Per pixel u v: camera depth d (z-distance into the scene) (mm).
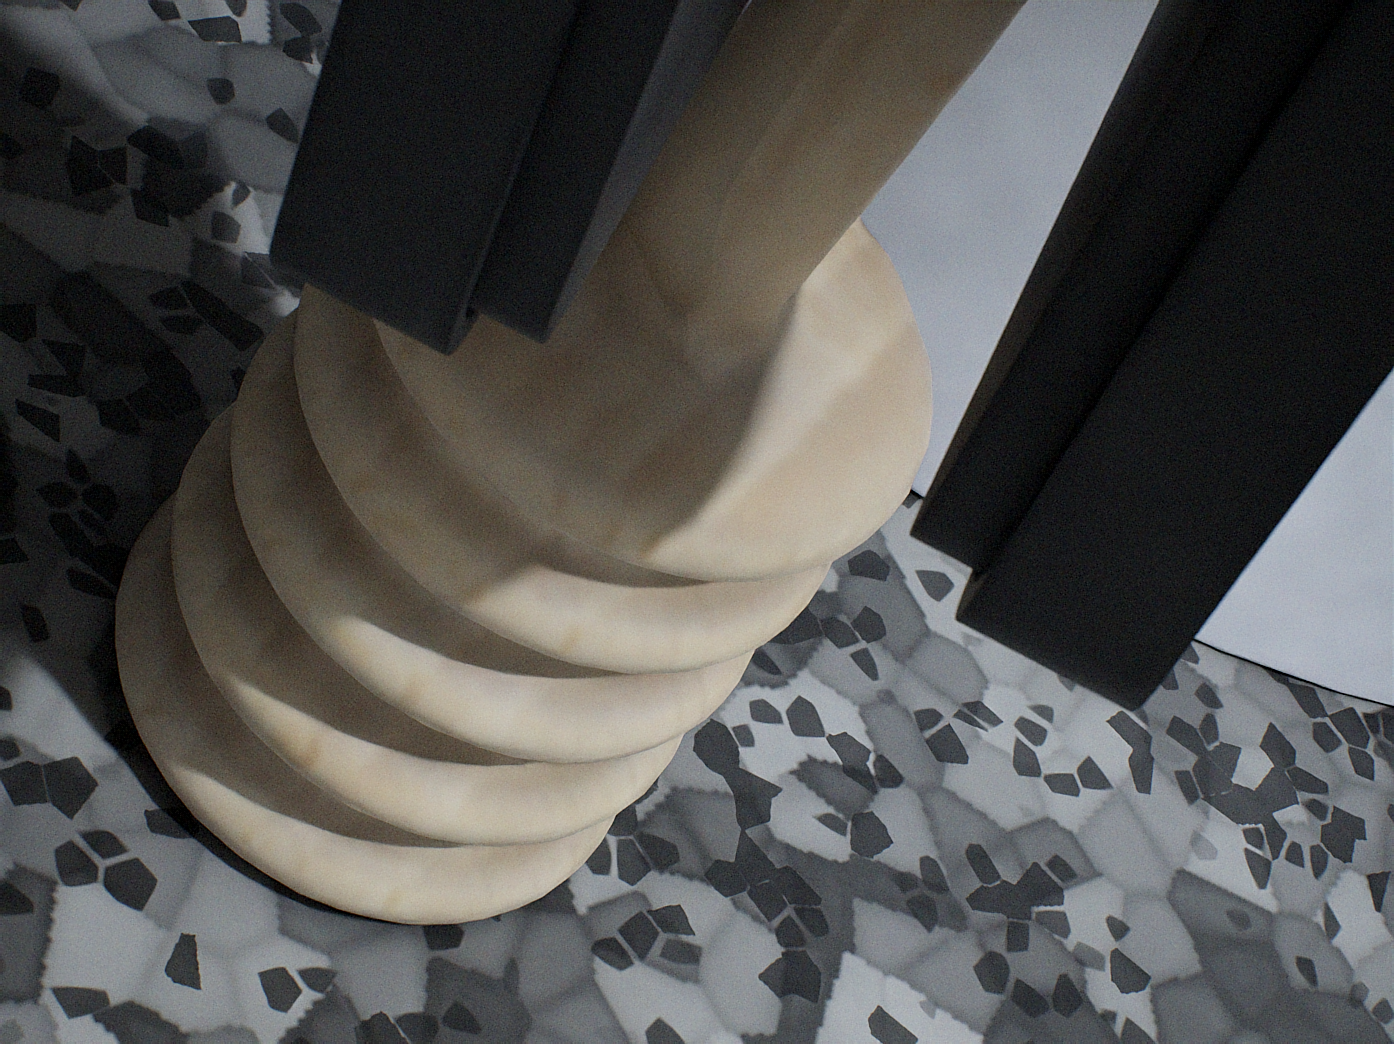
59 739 125
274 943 124
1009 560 86
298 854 124
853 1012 135
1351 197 73
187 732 124
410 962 127
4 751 124
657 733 120
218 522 123
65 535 130
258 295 142
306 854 124
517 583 112
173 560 123
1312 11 72
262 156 146
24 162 140
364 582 116
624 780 125
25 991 118
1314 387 78
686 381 111
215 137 146
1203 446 80
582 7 80
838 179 107
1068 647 87
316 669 120
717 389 112
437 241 85
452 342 89
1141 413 80
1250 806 152
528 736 117
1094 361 81
